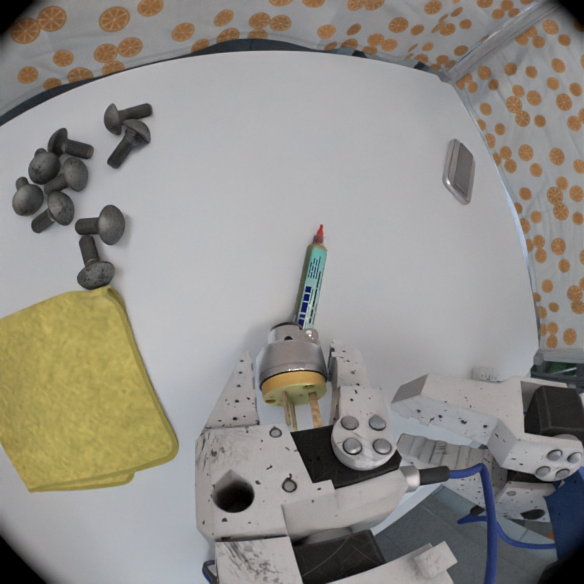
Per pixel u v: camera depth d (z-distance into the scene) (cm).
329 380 14.3
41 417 13.6
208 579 11.5
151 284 18.9
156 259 19.1
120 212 16.8
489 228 33.8
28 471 11.8
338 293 24.0
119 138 18.3
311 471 7.0
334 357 13.7
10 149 13.9
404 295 26.6
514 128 31.2
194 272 20.1
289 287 22.5
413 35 25.2
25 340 13.9
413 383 11.2
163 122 19.8
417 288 27.3
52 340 14.9
